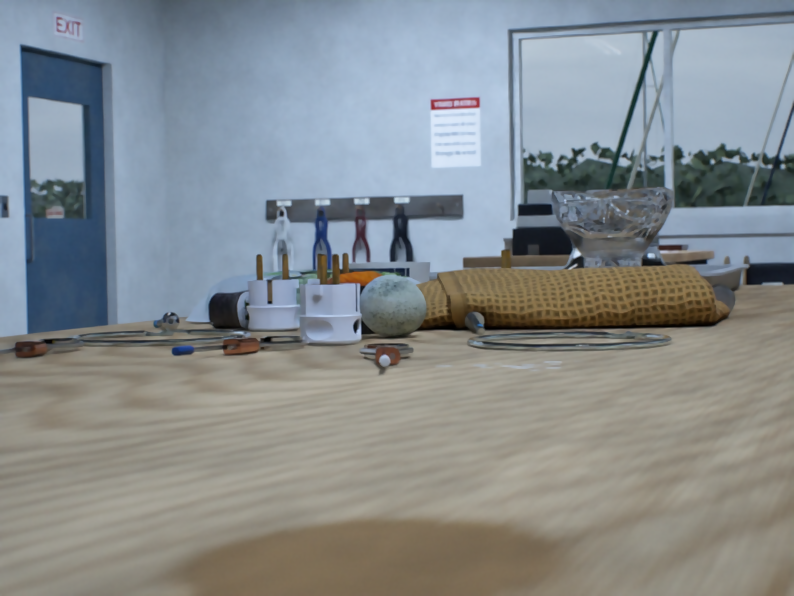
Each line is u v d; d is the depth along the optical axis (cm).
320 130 898.0
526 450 43.7
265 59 907.7
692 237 782.7
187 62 924.5
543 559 28.5
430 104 875.3
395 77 881.6
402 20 878.9
